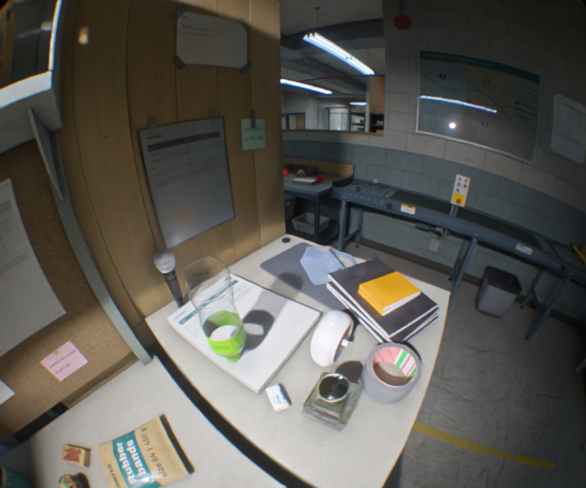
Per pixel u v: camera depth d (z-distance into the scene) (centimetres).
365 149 216.2
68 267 27.5
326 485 19.9
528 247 107.5
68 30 10.4
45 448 16.1
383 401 30.3
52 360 25.0
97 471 19.1
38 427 21.2
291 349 39.7
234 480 26.1
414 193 196.3
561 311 122.8
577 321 105.9
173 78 33.3
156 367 46.4
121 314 38.8
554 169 95.9
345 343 36.8
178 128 39.9
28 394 18.2
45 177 19.7
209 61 37.2
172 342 41.7
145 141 35.3
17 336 18.0
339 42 258.2
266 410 30.8
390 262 238.3
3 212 14.1
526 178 120.8
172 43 28.4
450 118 146.8
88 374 33.0
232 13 33.3
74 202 27.4
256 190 66.4
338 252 71.7
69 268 27.7
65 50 12.6
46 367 23.5
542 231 124.7
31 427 18.9
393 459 22.0
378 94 541.6
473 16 73.2
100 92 23.1
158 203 43.0
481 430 76.5
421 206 157.6
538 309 118.4
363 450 24.1
